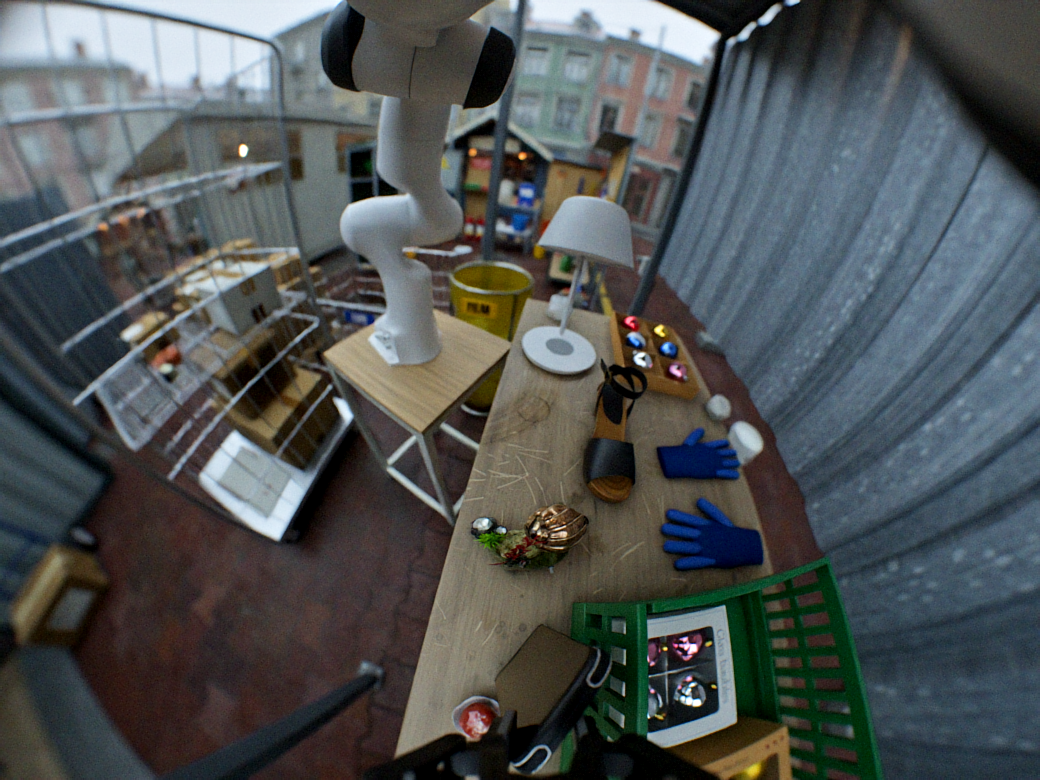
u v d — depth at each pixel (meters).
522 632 0.216
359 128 2.535
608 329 0.780
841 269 0.254
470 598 0.240
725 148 0.576
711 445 0.457
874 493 0.155
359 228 0.357
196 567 0.435
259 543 0.668
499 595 0.249
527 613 0.235
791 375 0.376
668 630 0.168
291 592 0.585
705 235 0.750
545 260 4.008
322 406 0.984
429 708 0.128
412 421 0.486
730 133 0.532
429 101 0.188
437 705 0.133
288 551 0.703
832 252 0.276
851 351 0.246
